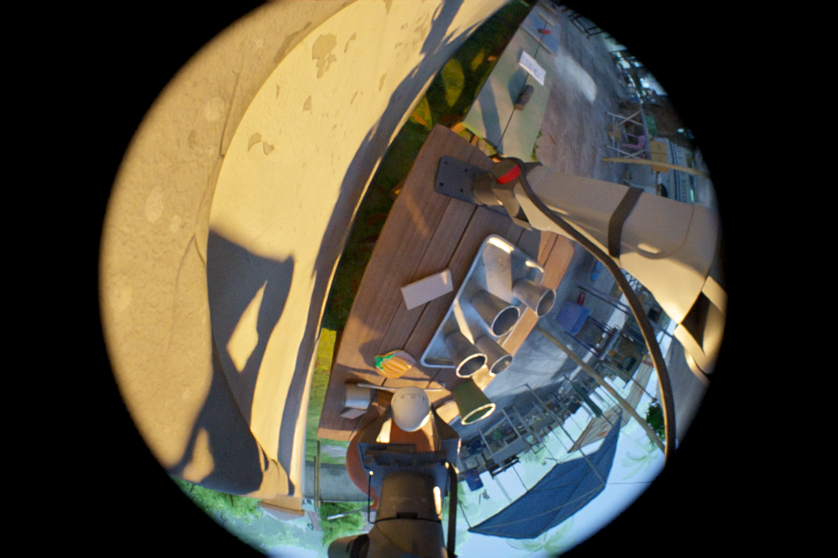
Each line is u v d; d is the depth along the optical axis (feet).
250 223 0.192
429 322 1.266
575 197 0.324
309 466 7.231
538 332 6.287
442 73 2.173
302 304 0.831
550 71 1.231
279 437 0.586
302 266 0.615
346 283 3.552
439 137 0.807
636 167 4.147
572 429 38.973
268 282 0.332
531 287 1.157
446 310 1.262
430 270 1.110
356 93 0.276
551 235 1.269
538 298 1.055
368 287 1.052
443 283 1.110
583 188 0.310
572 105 2.764
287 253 0.407
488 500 27.629
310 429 5.506
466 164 0.871
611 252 0.255
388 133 1.364
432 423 0.584
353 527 4.543
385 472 0.340
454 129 2.199
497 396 7.857
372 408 1.566
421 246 1.036
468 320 1.348
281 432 0.646
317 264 0.936
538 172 0.464
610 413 13.250
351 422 1.626
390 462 0.363
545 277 1.439
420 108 2.500
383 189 3.022
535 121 1.734
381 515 0.175
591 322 6.757
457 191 0.924
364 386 1.291
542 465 29.308
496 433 8.780
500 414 9.820
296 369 1.107
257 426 0.292
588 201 0.284
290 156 0.215
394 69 0.346
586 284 4.881
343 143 0.437
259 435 0.294
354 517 5.986
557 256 1.389
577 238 0.338
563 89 2.454
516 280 1.328
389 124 1.089
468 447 10.871
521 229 1.165
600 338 8.773
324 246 0.961
